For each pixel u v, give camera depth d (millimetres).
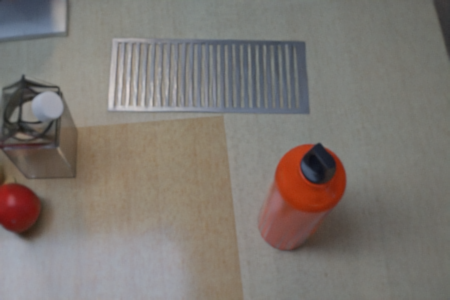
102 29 913
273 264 804
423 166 858
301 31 924
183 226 816
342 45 918
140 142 853
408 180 850
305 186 620
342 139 867
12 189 756
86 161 841
